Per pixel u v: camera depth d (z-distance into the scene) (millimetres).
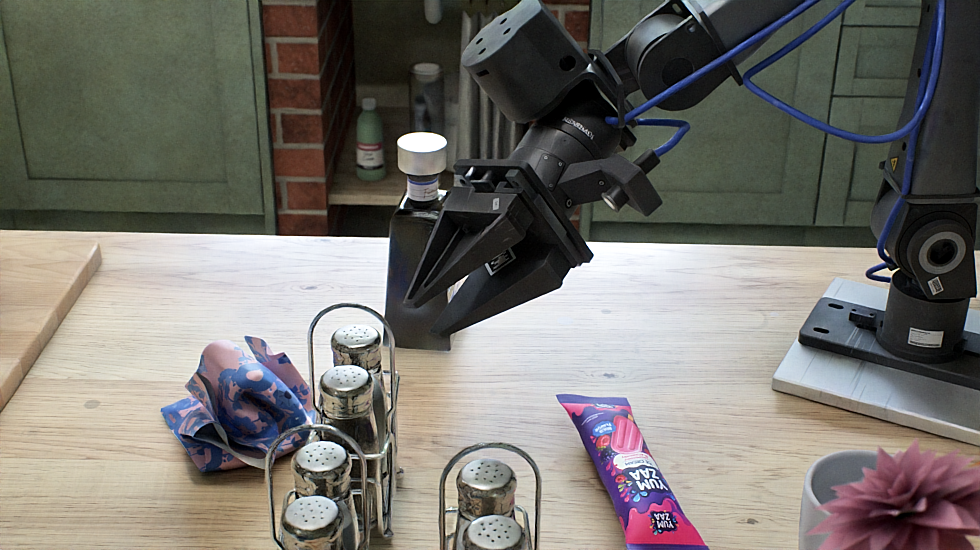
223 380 990
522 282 934
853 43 2560
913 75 1011
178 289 1230
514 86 941
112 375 1101
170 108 2669
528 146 959
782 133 2661
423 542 920
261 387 987
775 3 929
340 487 791
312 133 2700
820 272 1272
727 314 1200
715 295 1230
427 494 967
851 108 2624
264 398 994
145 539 920
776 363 1128
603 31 2561
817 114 2632
